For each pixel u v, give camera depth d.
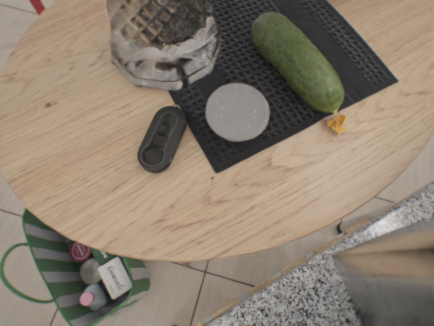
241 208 0.320
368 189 0.332
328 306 0.272
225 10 0.408
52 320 0.946
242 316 0.266
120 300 0.969
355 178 0.336
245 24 0.401
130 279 0.843
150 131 0.329
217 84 0.367
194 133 0.344
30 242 0.790
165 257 0.300
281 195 0.326
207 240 0.307
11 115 0.346
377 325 0.246
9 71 0.366
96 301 0.801
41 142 0.336
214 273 1.011
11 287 0.643
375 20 0.416
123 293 0.830
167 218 0.313
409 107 0.370
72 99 0.356
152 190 0.323
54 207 0.312
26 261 1.001
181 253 0.302
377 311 0.240
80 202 0.315
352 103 0.366
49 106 0.352
